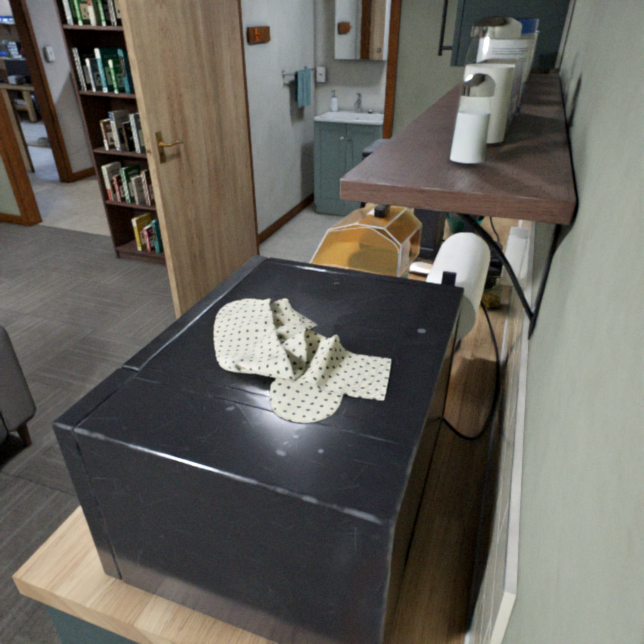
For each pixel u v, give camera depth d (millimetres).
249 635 651
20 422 2071
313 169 4956
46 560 740
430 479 865
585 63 687
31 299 3325
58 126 5299
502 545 459
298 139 4496
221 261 3334
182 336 707
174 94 2616
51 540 768
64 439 569
